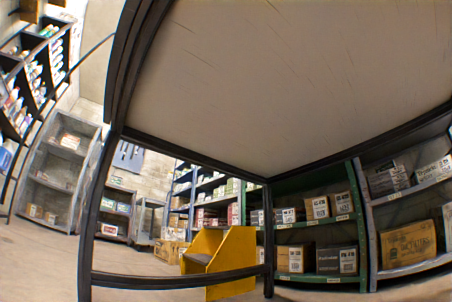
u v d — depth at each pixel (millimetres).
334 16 179
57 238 982
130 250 1769
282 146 635
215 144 639
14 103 453
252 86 377
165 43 266
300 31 230
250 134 570
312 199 948
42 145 1494
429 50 116
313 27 215
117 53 248
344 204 741
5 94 251
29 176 1217
